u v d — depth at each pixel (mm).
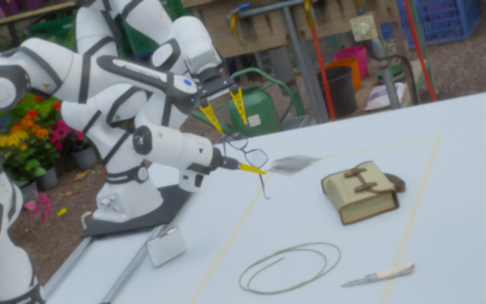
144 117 2767
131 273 3130
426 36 7216
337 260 2830
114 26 3442
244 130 5023
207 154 2773
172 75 2746
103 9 3416
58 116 6837
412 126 3567
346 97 5669
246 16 5178
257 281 2864
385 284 2648
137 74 2701
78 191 6536
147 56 7682
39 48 2647
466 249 2691
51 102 6816
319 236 3006
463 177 3085
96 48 3404
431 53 6999
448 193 3017
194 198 3545
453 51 6894
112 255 3310
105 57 2699
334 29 5089
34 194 6482
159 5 3290
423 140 3426
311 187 3343
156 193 3506
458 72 6492
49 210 5964
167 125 2764
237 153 3821
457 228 2809
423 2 8201
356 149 3524
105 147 3420
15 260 2758
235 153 3827
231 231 3213
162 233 3134
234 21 5089
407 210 2994
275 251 3000
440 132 3447
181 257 3147
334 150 3574
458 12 7386
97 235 3432
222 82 3059
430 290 2559
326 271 2791
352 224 3015
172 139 2715
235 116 5023
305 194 3306
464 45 6945
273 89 7269
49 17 8148
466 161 3181
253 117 4994
